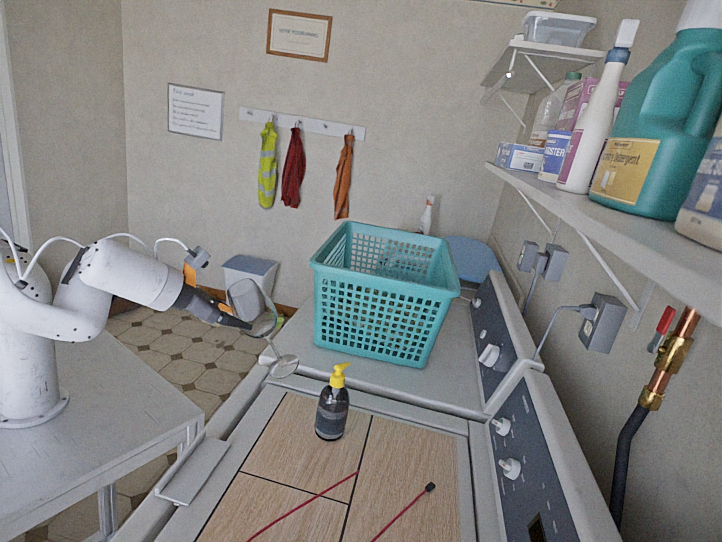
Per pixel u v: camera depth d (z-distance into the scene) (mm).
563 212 507
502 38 2394
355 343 1130
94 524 1504
